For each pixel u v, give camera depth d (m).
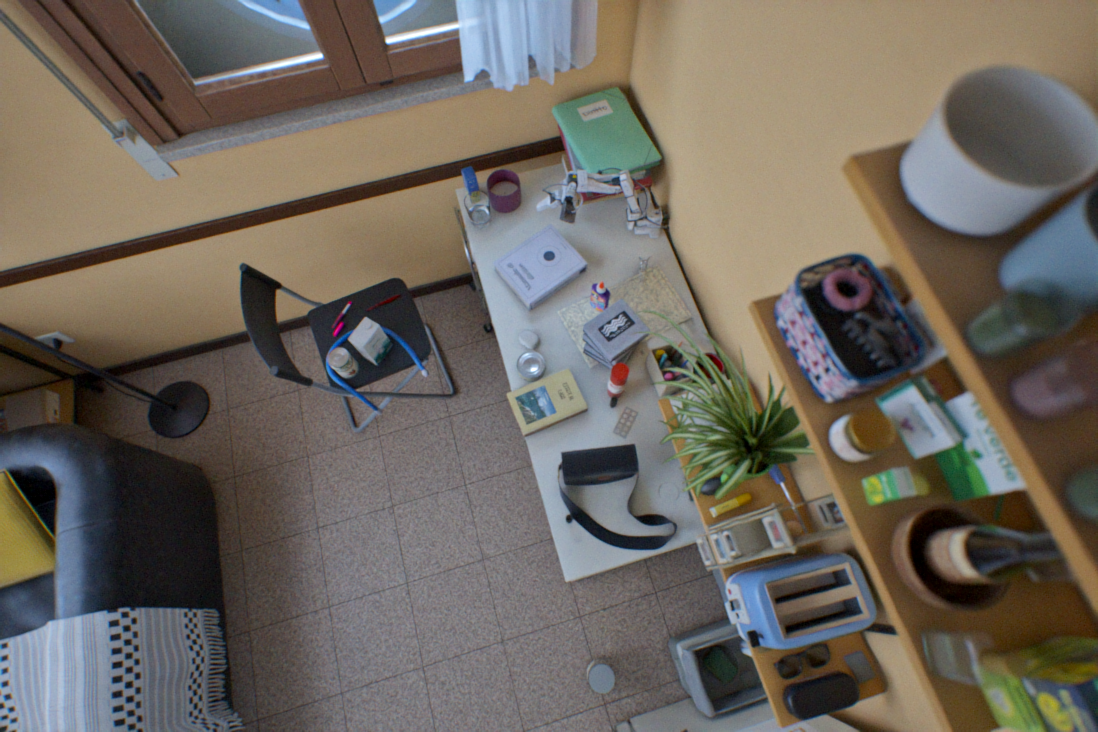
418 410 2.423
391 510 2.279
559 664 2.081
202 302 2.215
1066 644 0.673
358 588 2.179
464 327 2.556
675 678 2.062
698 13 1.275
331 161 1.767
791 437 1.078
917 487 0.765
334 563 2.211
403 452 2.361
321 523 2.264
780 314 0.843
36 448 1.703
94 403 2.449
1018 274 0.503
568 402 1.597
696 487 1.284
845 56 0.876
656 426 1.607
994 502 0.765
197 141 1.532
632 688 2.052
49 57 1.272
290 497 2.301
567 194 1.612
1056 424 0.477
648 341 1.698
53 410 2.224
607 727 2.011
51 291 1.929
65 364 2.326
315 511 2.281
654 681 2.059
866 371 0.764
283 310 2.420
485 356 2.506
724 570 1.352
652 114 1.700
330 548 2.231
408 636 2.119
